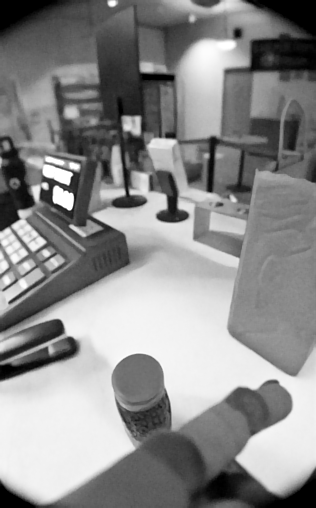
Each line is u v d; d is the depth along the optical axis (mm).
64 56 4958
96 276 497
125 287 492
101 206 851
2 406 295
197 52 6015
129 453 59
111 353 364
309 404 276
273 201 236
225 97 6154
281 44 4457
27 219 642
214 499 60
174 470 54
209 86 6258
